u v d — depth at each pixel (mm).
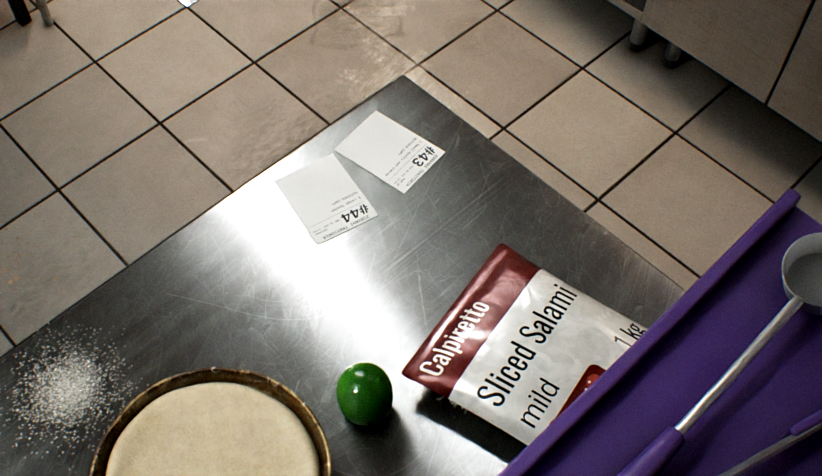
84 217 2156
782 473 606
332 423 916
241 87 2373
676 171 2218
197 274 1012
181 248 1030
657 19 2201
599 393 625
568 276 1007
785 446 598
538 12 2520
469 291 967
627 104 2335
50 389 936
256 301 993
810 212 2150
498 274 970
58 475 886
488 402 885
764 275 692
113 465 874
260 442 892
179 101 2349
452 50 2441
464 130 1121
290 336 969
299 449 885
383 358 955
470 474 886
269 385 926
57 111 2336
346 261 1020
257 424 902
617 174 2213
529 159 2239
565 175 2214
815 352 655
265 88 2370
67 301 2030
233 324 977
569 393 879
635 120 2306
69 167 2236
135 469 876
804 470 607
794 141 2269
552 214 1053
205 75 2398
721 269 678
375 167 1089
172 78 2393
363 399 873
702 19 2094
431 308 987
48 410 924
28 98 2361
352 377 883
